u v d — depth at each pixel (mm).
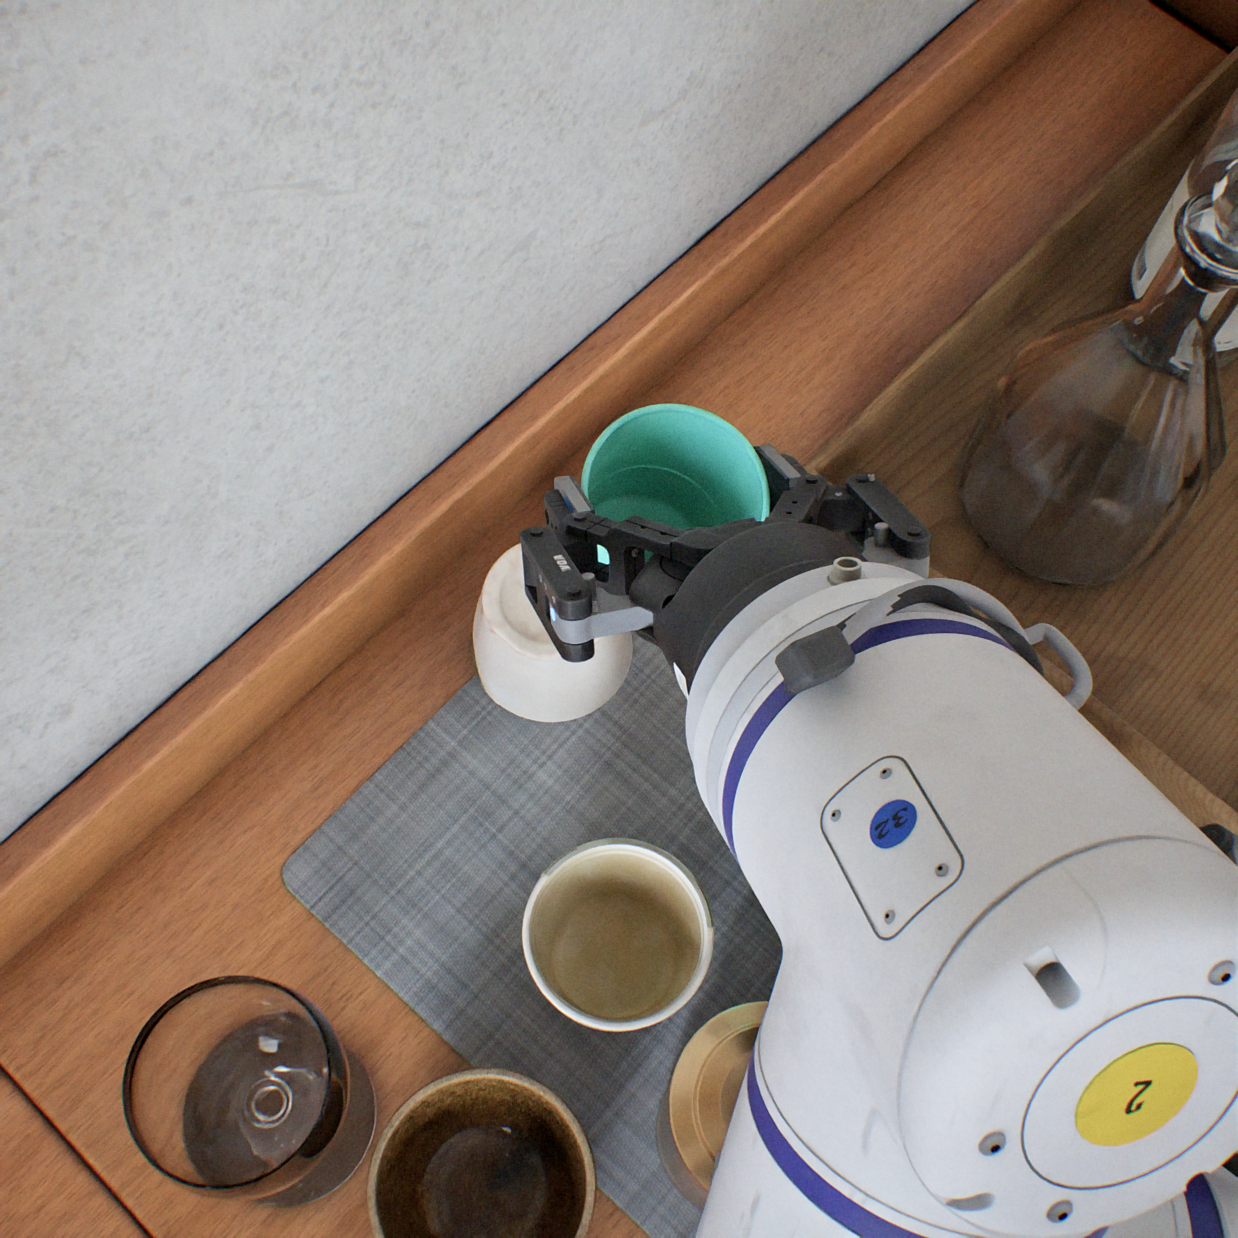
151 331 534
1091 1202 342
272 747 799
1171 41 1026
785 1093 376
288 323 598
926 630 406
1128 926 307
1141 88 1008
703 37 702
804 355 912
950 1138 319
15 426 512
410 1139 696
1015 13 946
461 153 611
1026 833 331
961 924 322
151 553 636
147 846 775
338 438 694
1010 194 968
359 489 746
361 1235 706
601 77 655
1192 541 866
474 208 648
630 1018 725
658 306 840
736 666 427
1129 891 312
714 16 697
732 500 640
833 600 424
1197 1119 339
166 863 772
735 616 462
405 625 830
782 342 915
